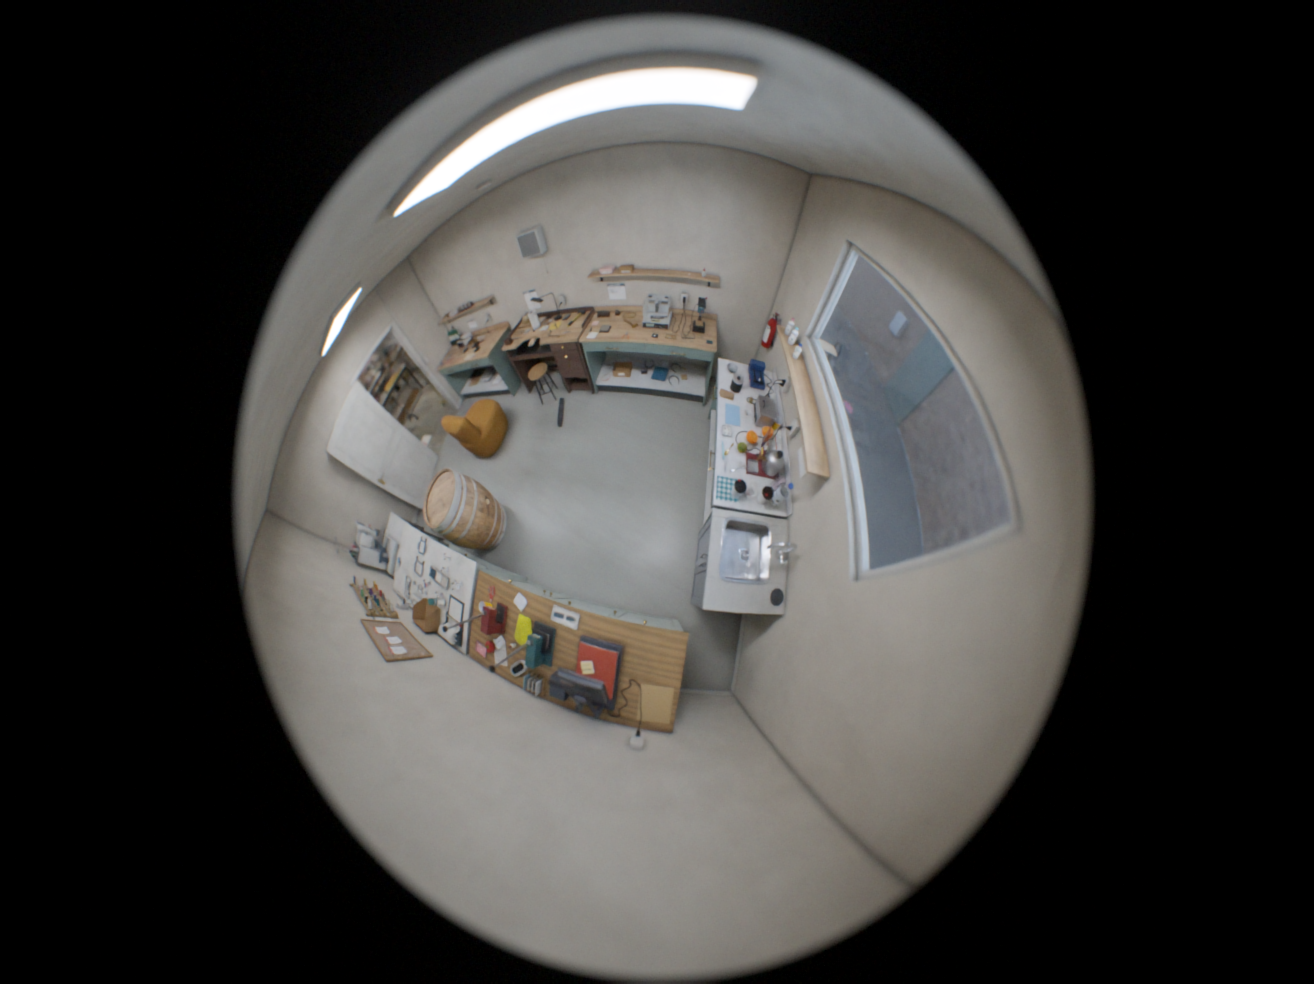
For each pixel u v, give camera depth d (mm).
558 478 2630
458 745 403
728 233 1358
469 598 1326
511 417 2951
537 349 2492
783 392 1792
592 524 2463
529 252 1471
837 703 608
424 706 453
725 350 2690
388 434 1604
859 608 690
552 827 269
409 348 1611
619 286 2058
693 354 2231
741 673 1785
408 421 3143
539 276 1854
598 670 1178
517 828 202
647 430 2835
